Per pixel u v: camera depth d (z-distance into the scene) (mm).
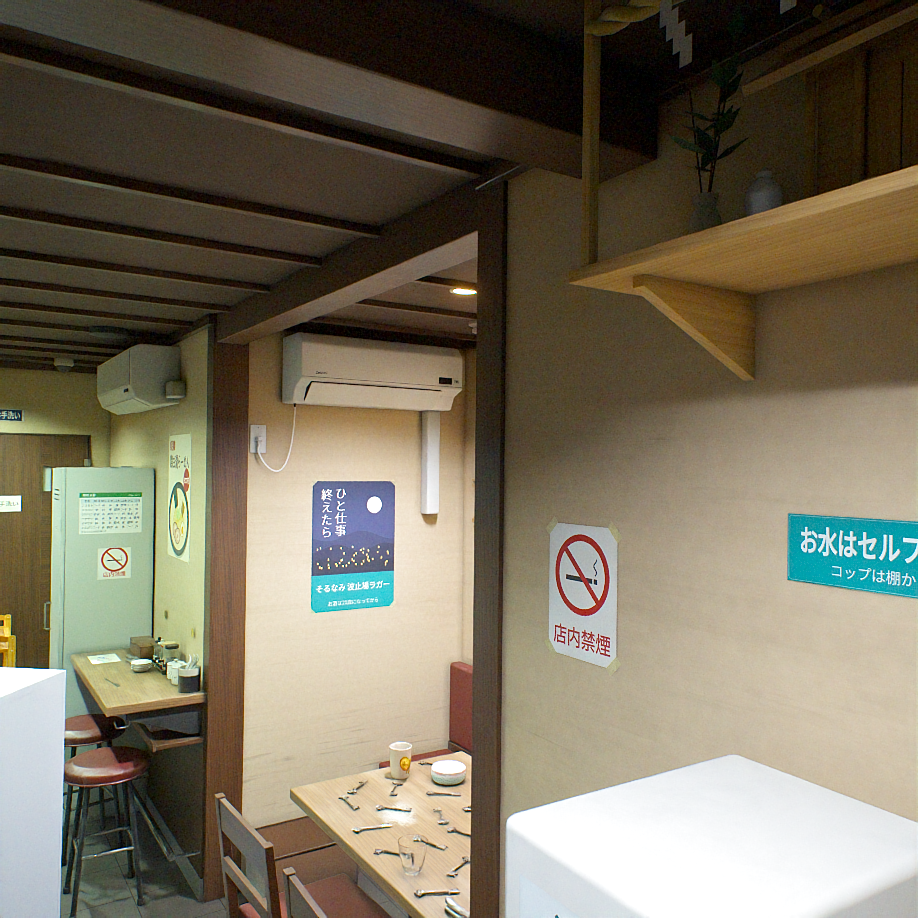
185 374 3814
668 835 827
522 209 1608
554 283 1521
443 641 4012
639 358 1333
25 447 5188
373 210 1993
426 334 3714
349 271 2290
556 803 900
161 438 4210
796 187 1093
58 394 5292
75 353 4581
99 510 4140
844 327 1032
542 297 1551
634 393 1341
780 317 1111
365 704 3782
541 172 1559
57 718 3005
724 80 1024
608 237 1399
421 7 1067
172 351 3877
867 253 922
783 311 1107
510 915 859
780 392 1109
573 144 1247
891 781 976
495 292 1662
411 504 3911
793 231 839
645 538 1316
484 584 1682
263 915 2224
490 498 1668
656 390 1300
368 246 2189
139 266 2600
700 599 1220
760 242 881
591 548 1422
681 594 1251
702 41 1193
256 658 3500
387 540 3839
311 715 3637
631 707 1339
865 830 847
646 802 907
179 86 1349
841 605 1031
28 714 2842
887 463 984
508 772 1624
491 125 1181
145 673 3698
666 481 1280
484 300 1695
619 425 1370
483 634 1683
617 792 933
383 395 3614
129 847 3356
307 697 3627
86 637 4111
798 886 732
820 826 854
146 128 1528
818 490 1059
